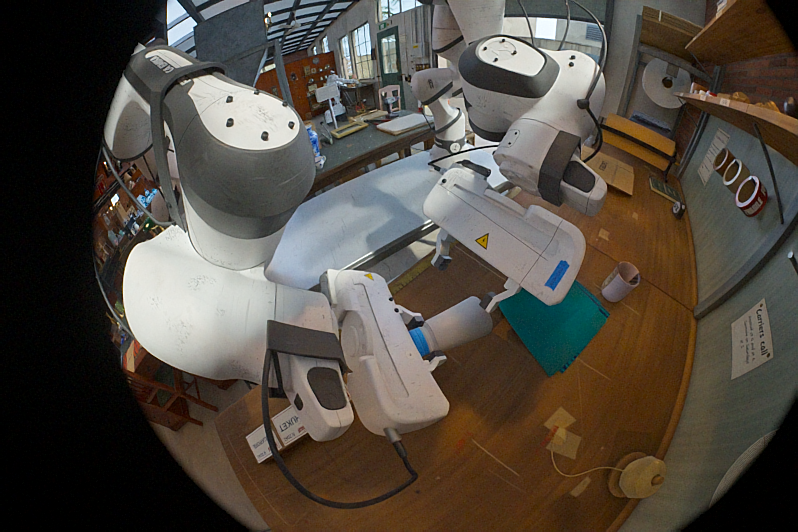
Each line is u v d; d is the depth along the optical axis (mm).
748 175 232
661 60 741
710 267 372
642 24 672
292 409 213
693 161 748
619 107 1075
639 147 928
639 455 146
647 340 333
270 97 81
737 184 271
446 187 252
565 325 382
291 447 161
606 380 291
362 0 2880
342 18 3704
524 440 232
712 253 386
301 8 2138
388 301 236
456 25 402
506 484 170
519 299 426
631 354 319
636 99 1478
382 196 694
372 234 566
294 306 113
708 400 132
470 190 234
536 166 179
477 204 229
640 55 1175
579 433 225
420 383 158
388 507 122
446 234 248
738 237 269
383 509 116
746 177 238
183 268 51
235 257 88
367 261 527
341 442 205
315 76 5124
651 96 948
